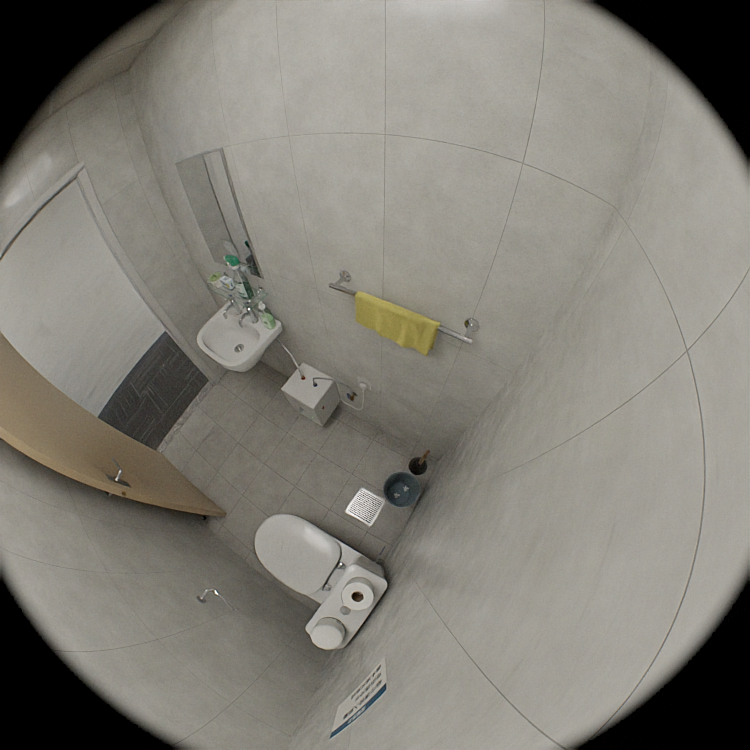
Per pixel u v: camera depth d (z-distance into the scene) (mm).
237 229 931
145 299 1231
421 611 385
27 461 304
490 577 266
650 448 127
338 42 245
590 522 159
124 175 691
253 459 1804
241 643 558
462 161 408
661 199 139
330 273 901
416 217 573
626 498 130
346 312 1038
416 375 1126
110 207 726
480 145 362
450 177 450
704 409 77
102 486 600
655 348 157
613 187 266
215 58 279
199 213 960
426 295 759
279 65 316
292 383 1623
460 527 529
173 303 1452
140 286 1150
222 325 1512
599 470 187
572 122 223
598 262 351
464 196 470
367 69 299
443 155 416
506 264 544
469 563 359
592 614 84
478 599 250
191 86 375
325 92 373
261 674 429
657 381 143
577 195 329
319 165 562
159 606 449
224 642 504
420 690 160
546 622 120
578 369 333
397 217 599
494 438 670
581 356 337
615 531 122
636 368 184
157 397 2070
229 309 1486
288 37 235
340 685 352
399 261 711
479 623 204
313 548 1116
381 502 1654
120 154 582
